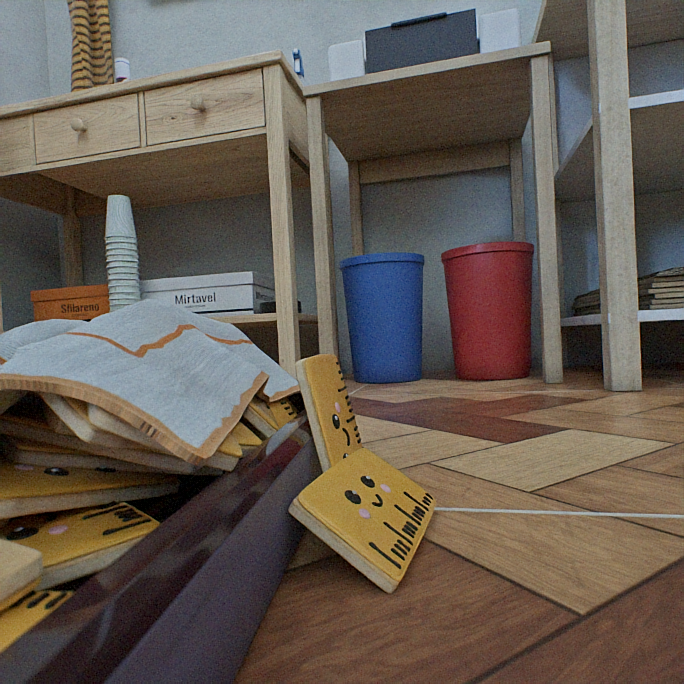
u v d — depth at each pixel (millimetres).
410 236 1445
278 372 375
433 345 1438
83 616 89
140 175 1320
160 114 1154
